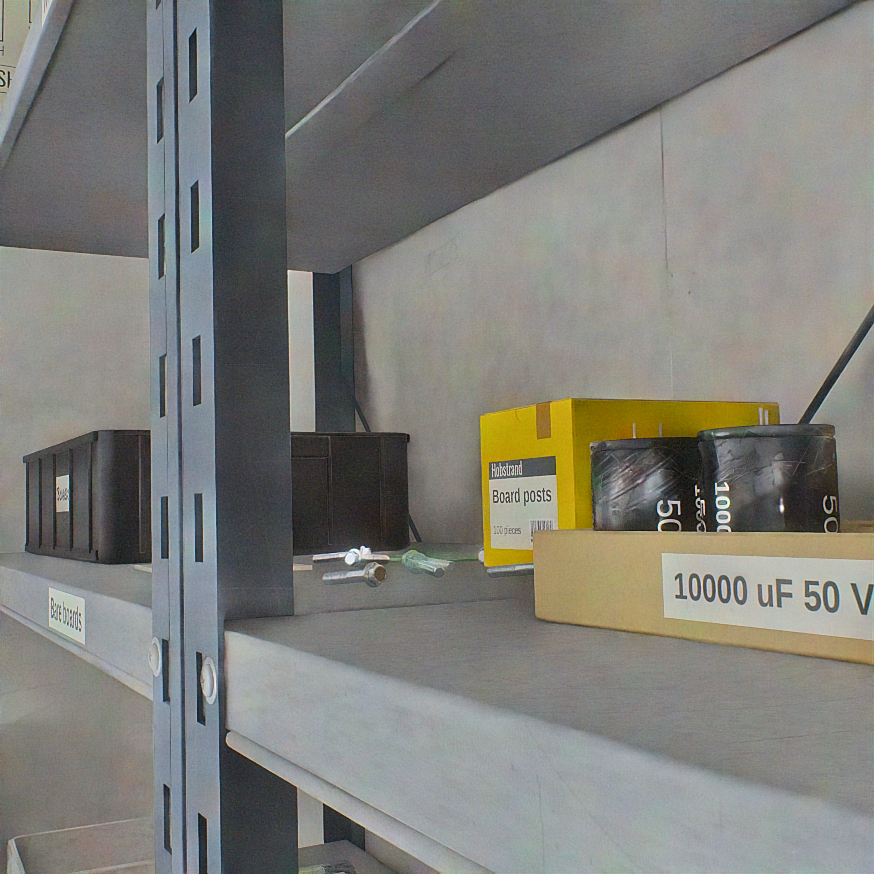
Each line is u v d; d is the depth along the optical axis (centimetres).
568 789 17.0
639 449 31.2
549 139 88.0
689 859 14.5
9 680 170.7
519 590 45.3
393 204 105.5
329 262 129.4
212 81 33.7
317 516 88.1
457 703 20.2
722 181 78.4
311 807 147.5
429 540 117.9
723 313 78.2
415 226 113.9
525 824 18.1
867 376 67.0
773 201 74.0
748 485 27.1
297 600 43.3
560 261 96.3
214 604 32.8
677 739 16.1
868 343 66.9
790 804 13.0
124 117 80.5
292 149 87.3
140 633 42.5
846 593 23.1
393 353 126.2
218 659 32.4
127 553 80.5
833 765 14.3
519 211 102.4
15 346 174.8
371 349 131.6
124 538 80.5
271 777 36.6
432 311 117.7
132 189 98.3
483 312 108.1
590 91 78.0
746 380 76.1
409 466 122.3
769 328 74.2
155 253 39.6
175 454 37.0
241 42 38.1
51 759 172.8
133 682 42.7
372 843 130.2
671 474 31.0
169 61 38.1
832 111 69.6
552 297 97.4
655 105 81.1
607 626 30.2
